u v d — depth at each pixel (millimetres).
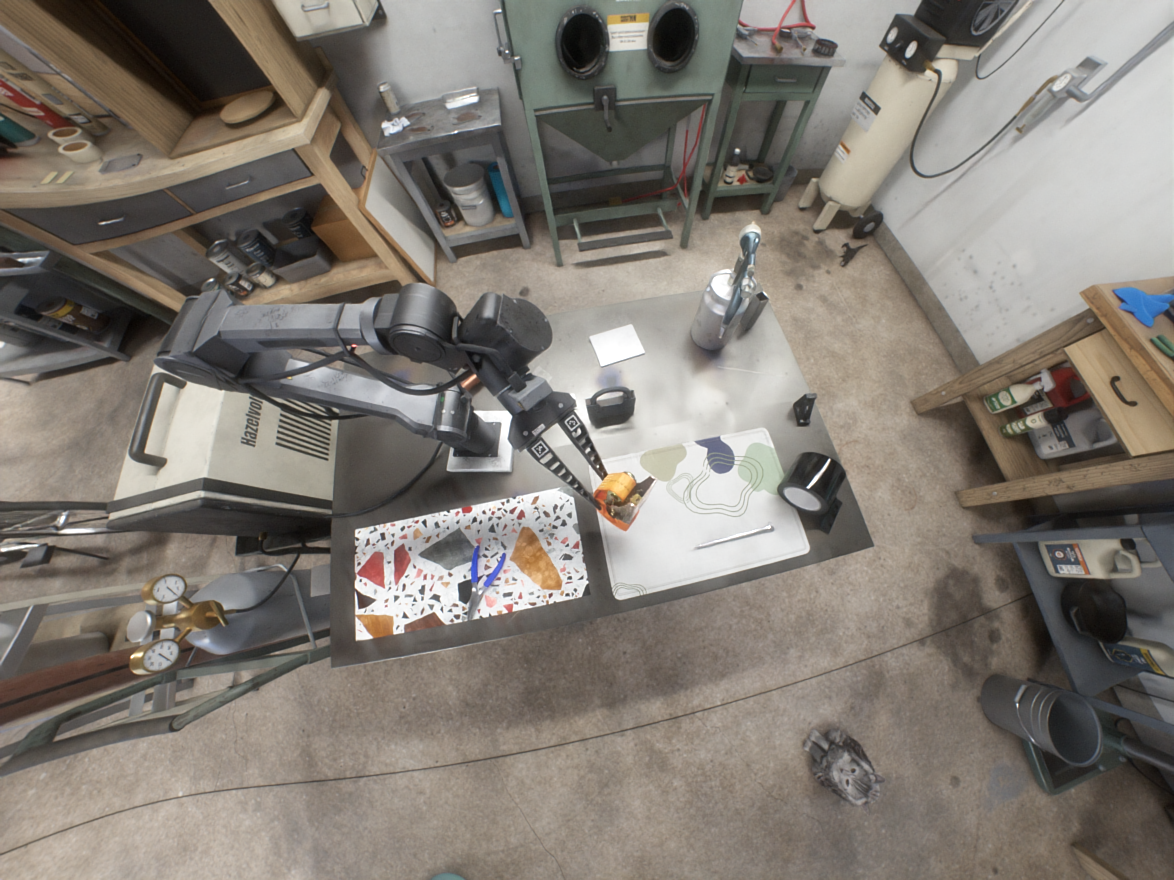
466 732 1157
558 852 1036
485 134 1292
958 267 1568
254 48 777
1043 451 1248
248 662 551
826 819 1071
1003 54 1111
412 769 1108
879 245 1993
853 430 1566
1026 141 1133
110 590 827
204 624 444
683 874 1018
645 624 1291
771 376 670
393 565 541
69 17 776
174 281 1683
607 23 902
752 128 1769
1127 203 931
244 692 421
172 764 1056
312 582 540
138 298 1468
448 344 280
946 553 1383
